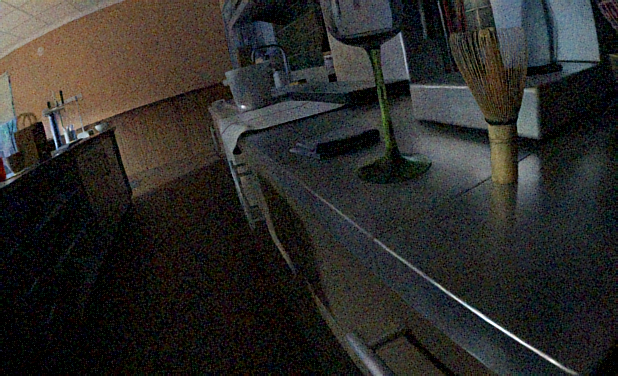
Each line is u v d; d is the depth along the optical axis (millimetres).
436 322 152
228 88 4904
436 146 347
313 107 824
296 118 713
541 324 94
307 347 1128
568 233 141
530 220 168
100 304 1506
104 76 4135
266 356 1103
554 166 222
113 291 1655
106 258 2055
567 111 277
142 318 1389
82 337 1159
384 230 210
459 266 153
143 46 4308
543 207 176
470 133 363
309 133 553
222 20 4692
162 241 2324
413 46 757
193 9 4502
